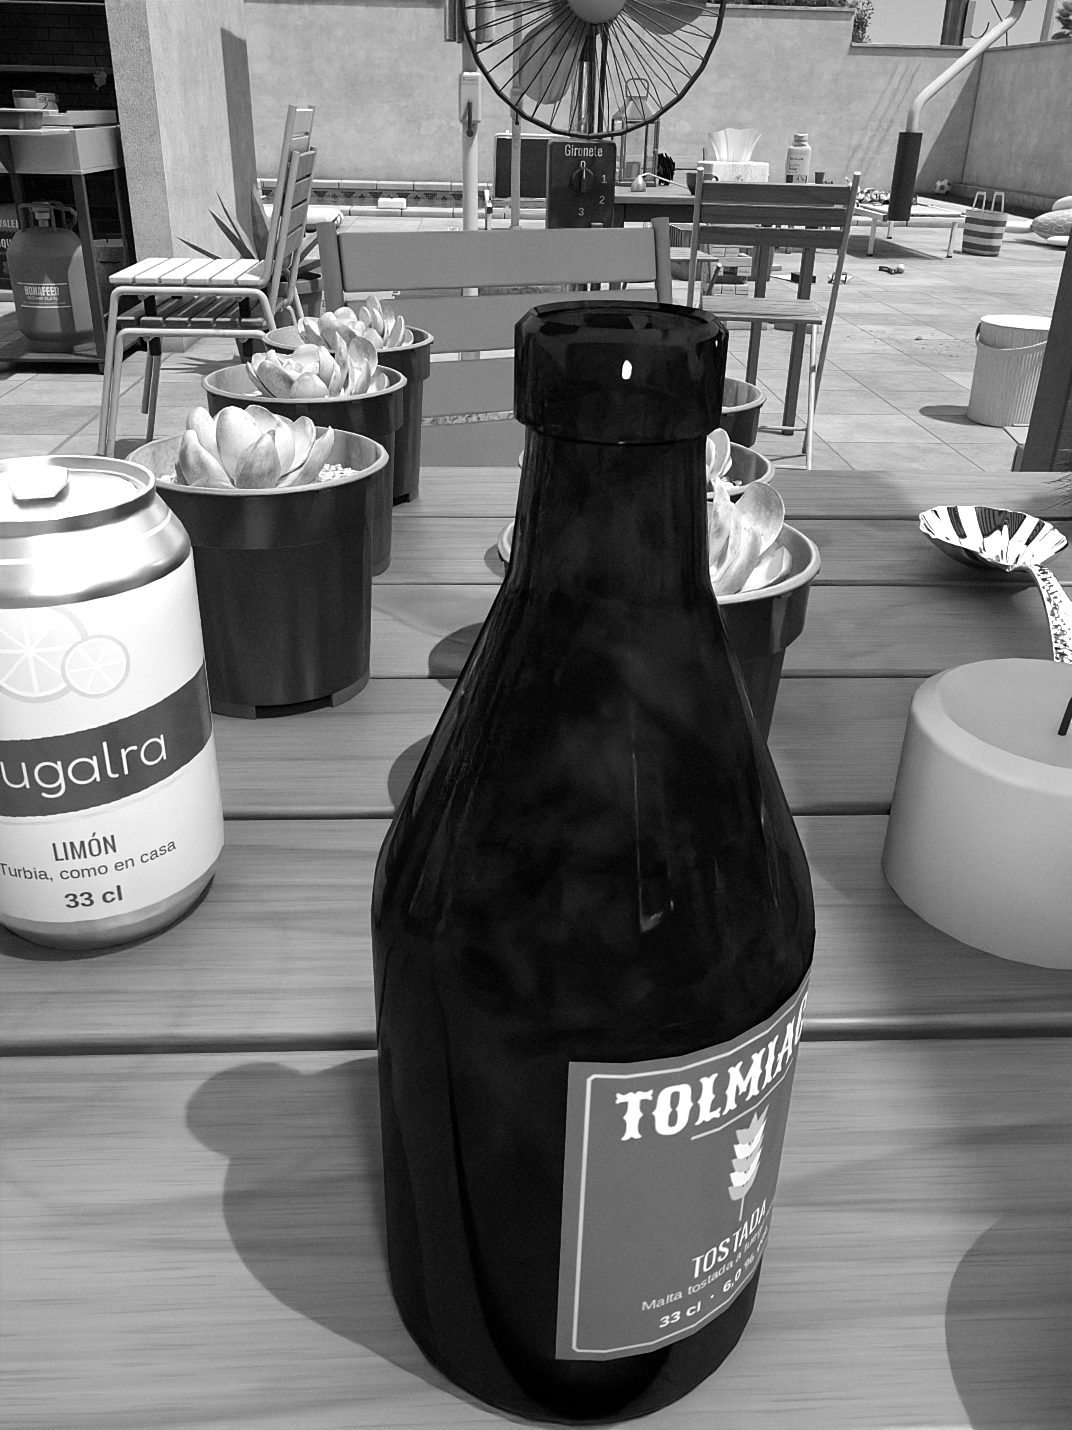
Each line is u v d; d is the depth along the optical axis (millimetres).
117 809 282
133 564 265
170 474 432
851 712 435
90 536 259
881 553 594
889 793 383
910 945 313
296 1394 200
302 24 15097
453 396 1246
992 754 296
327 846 348
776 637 309
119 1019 281
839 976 301
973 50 1424
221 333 2980
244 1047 279
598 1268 176
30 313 4488
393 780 383
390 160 15863
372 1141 250
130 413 3976
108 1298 216
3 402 4077
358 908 322
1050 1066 274
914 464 3618
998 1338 213
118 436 3702
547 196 2132
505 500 660
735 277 5995
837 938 315
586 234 1271
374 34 15188
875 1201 239
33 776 272
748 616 299
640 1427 197
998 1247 230
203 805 305
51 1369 203
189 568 285
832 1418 199
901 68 15673
